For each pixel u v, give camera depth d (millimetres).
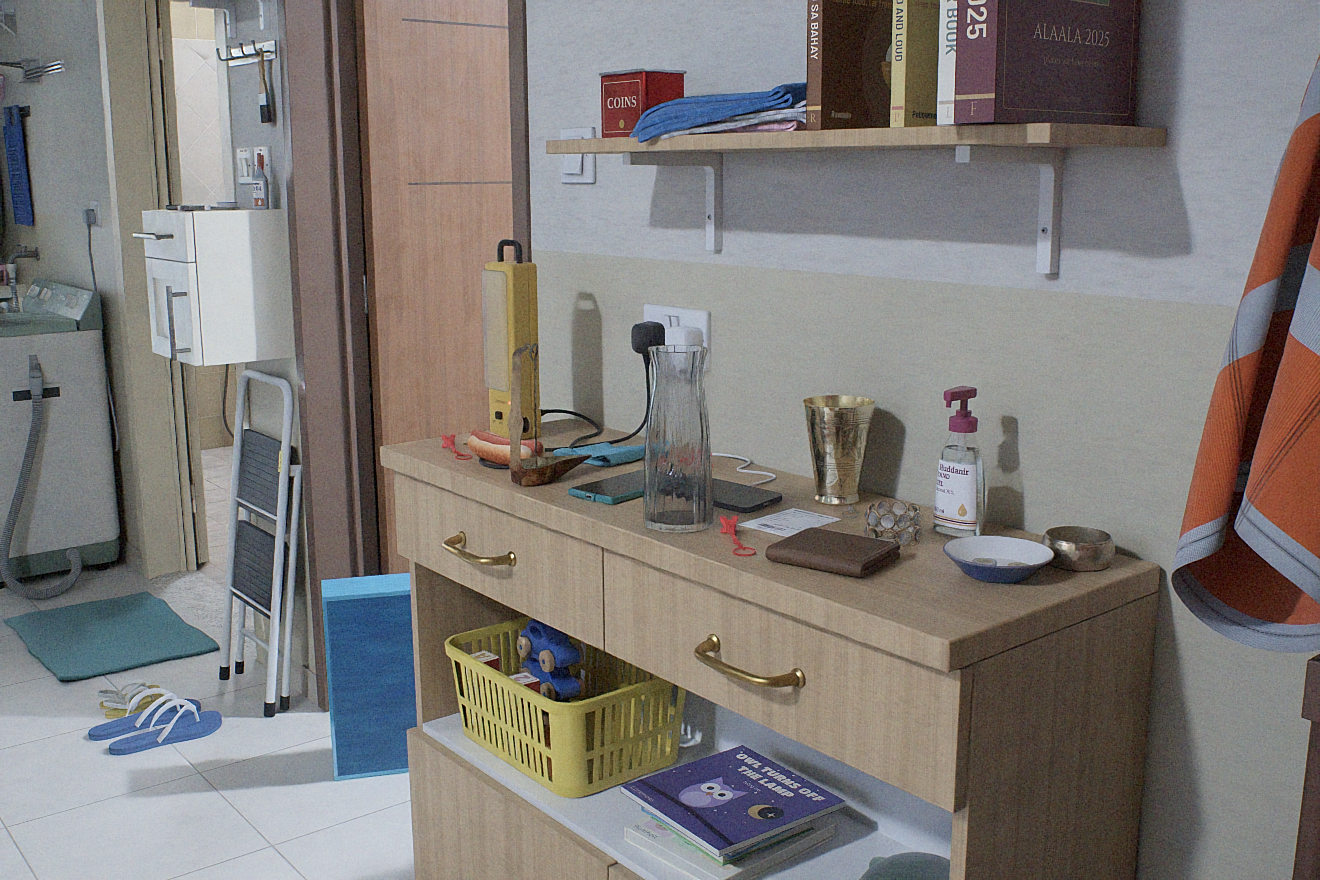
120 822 2569
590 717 2026
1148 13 1262
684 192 1844
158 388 4058
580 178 2019
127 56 3844
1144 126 1282
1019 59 1146
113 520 4188
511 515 1684
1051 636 1210
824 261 1649
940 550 1376
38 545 4046
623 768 1804
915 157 1513
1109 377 1351
